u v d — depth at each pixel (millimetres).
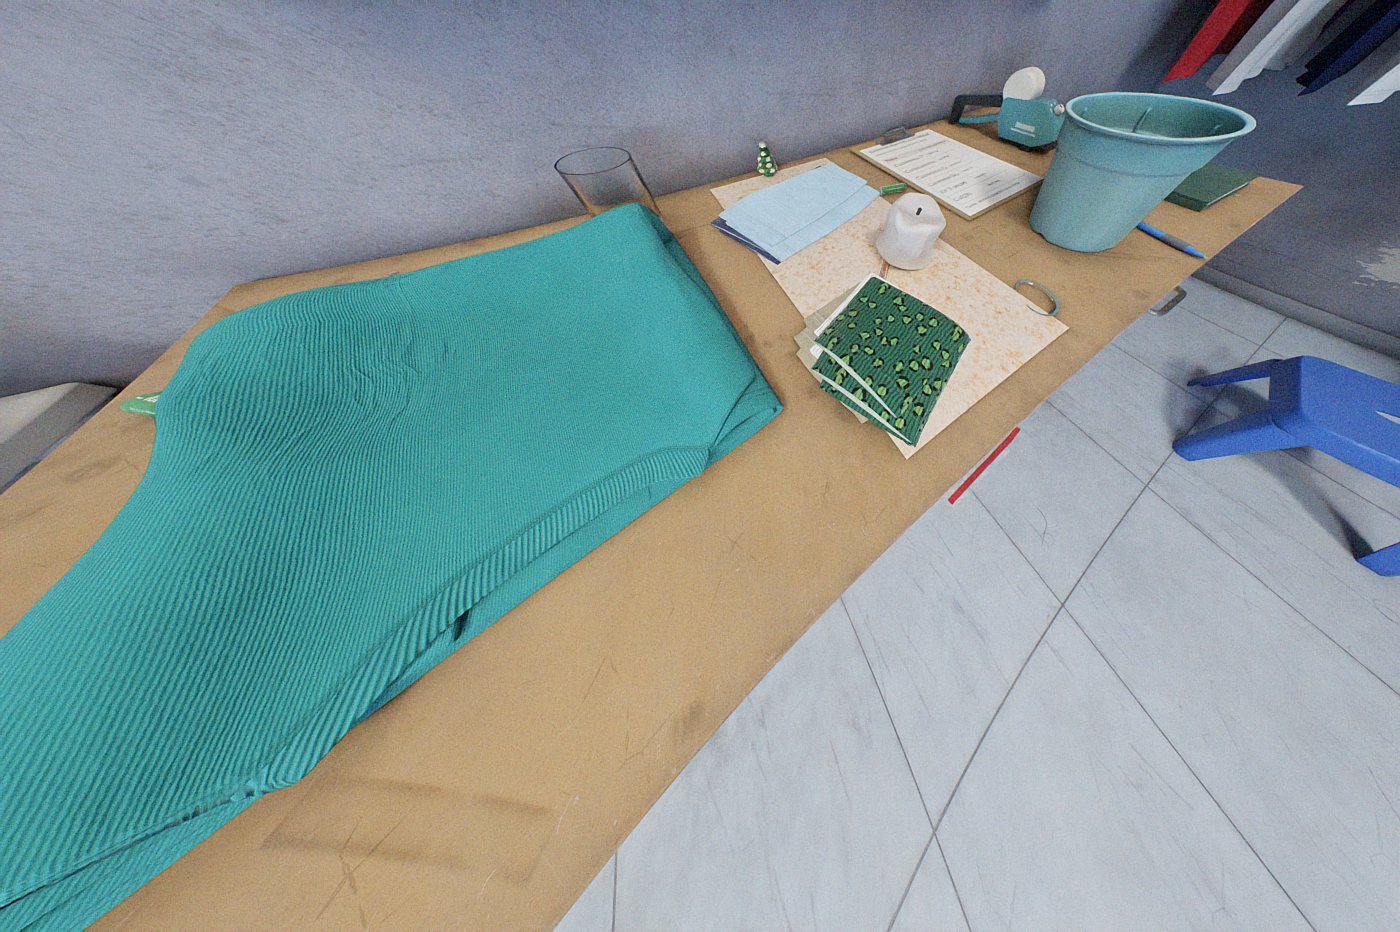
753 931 591
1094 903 611
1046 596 815
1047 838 636
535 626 206
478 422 267
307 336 282
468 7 362
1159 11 1113
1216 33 993
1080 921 603
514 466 248
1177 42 1321
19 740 175
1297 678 771
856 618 782
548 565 219
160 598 195
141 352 412
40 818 166
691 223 496
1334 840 670
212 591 199
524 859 165
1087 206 404
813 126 643
